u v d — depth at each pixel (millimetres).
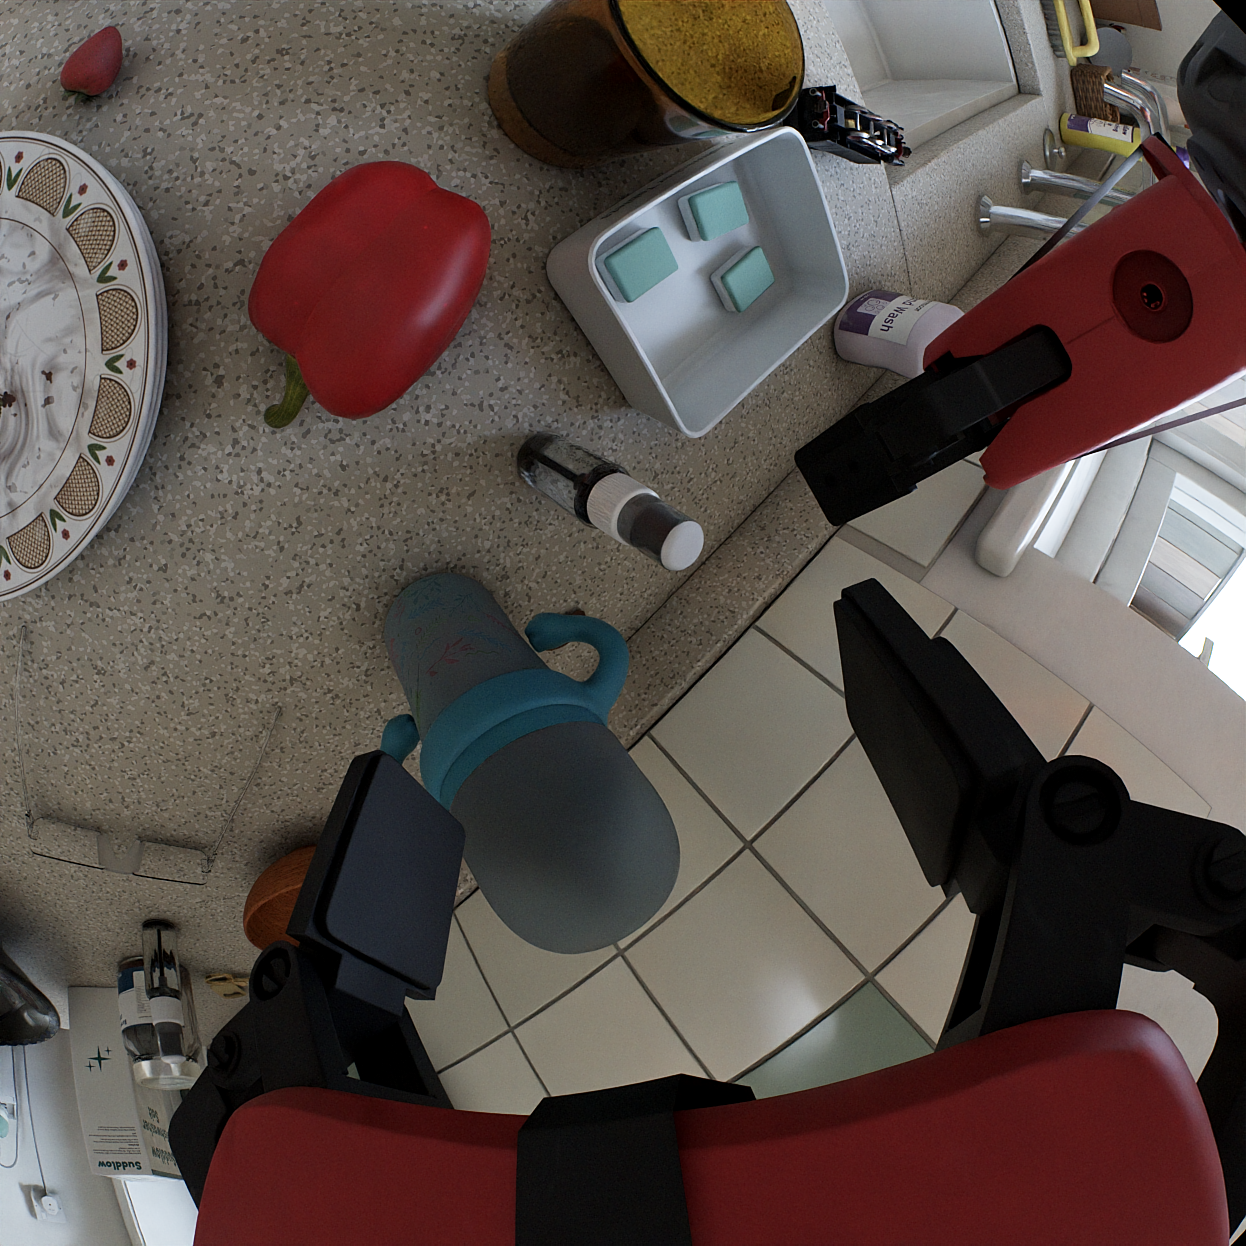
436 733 165
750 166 188
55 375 94
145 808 217
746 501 349
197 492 166
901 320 254
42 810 172
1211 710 137
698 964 238
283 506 191
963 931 177
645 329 229
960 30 218
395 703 283
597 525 198
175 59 57
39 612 140
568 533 283
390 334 119
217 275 125
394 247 109
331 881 66
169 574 174
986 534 240
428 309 122
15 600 129
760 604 321
